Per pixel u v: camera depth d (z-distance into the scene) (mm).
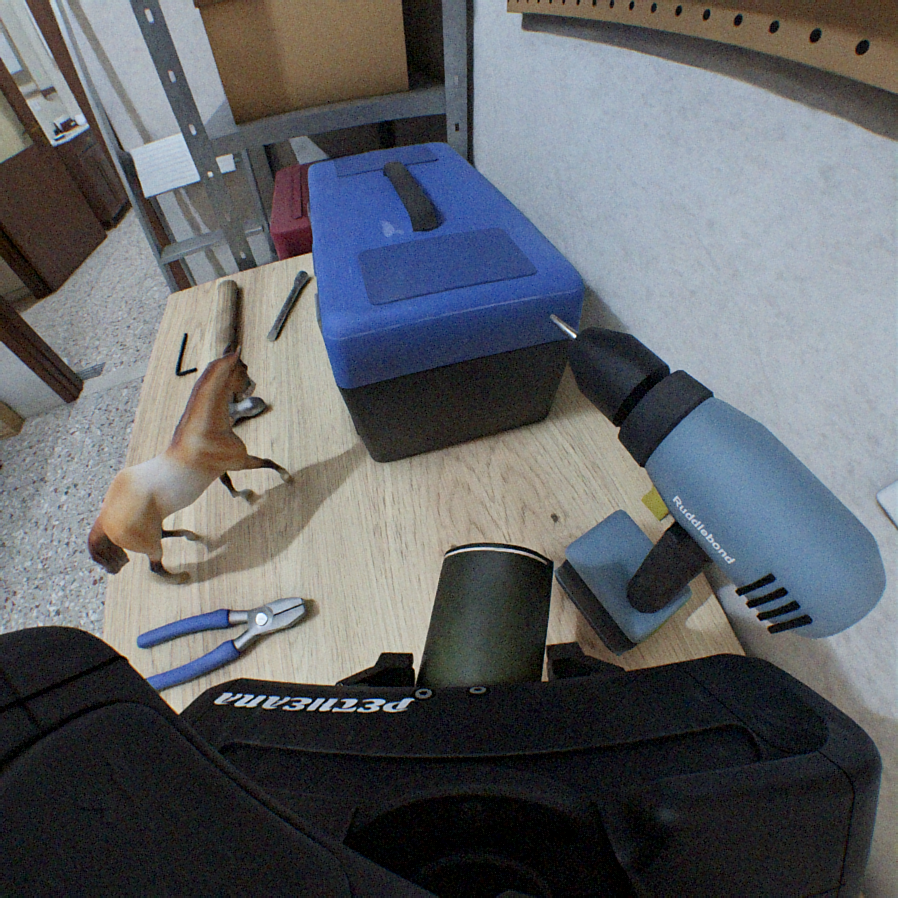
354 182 414
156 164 994
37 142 2078
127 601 325
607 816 62
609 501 374
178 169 1020
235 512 381
